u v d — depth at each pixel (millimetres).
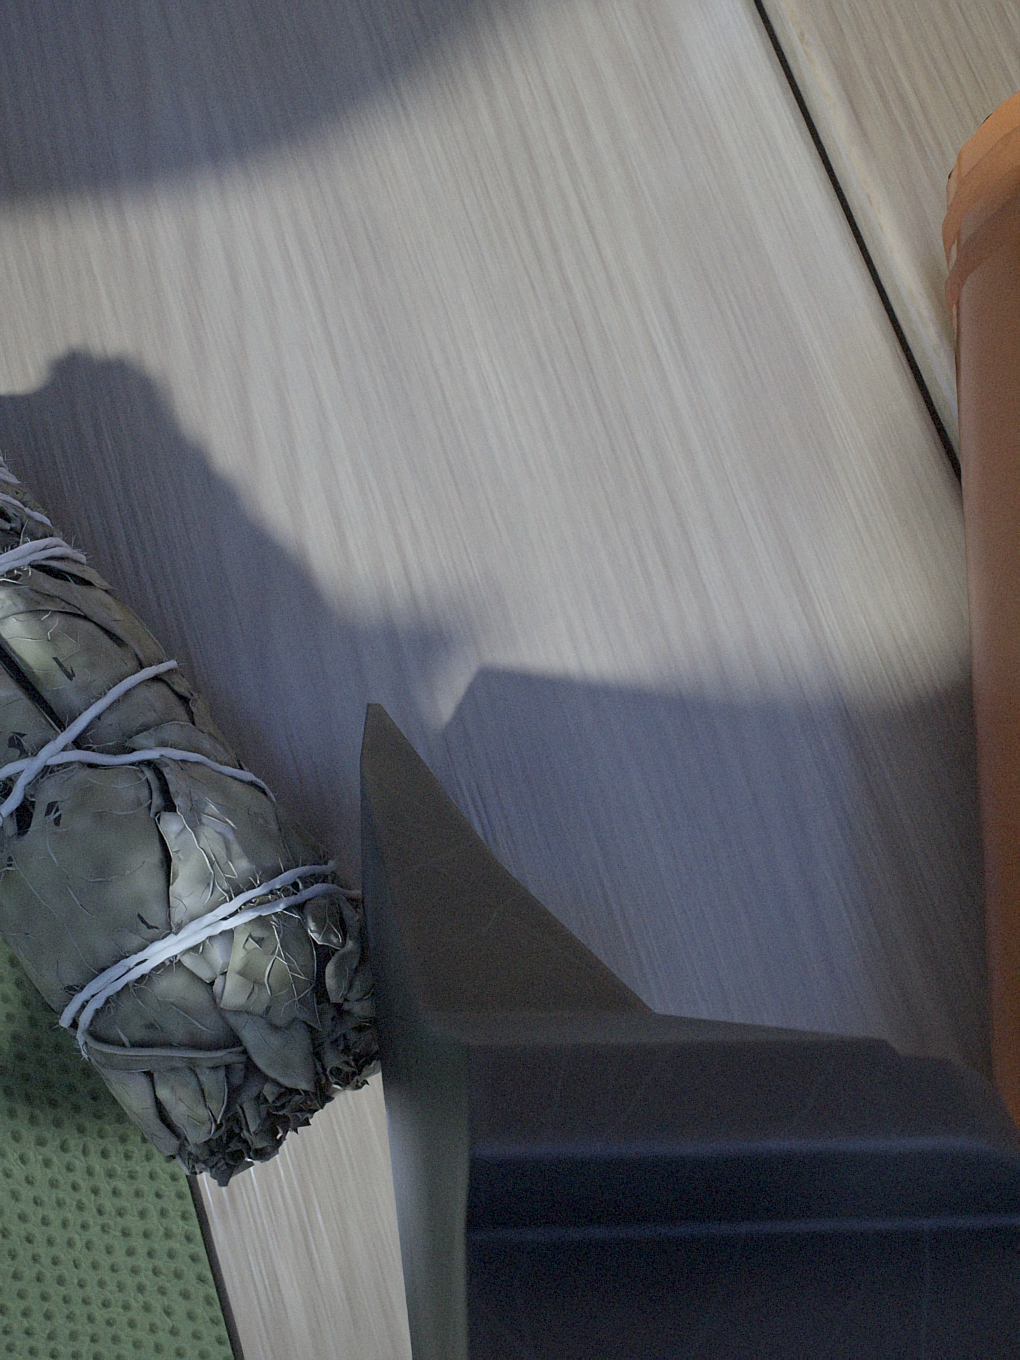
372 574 145
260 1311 129
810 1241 52
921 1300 50
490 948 82
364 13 161
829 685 143
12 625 114
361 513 147
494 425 149
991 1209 53
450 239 154
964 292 129
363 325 152
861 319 152
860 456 149
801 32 161
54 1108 132
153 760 114
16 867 109
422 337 152
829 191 156
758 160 157
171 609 144
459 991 77
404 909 86
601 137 157
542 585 145
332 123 157
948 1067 55
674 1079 53
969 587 128
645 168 156
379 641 144
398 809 102
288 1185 132
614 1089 52
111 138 157
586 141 157
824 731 142
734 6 161
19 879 109
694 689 143
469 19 161
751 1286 50
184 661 143
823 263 154
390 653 143
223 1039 105
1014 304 118
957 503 148
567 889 138
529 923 85
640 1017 72
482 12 161
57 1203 130
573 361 151
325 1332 129
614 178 156
